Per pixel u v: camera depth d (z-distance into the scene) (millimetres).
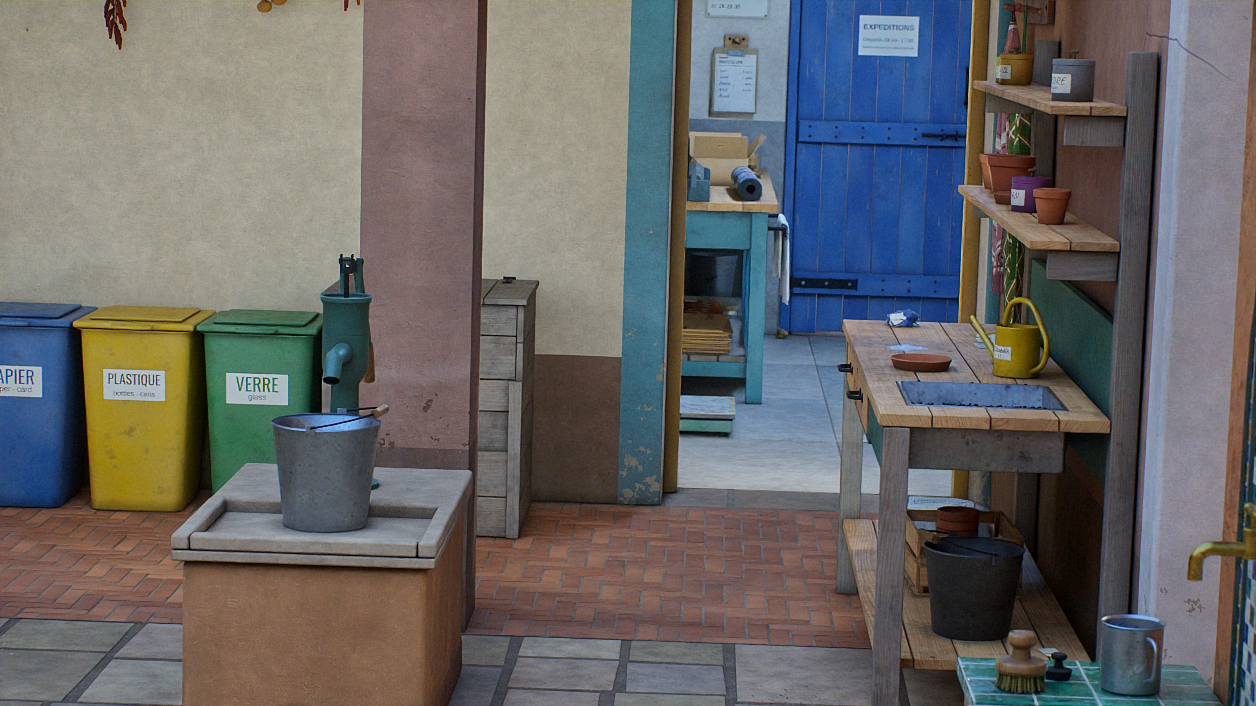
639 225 8989
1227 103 5662
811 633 7317
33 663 6760
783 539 8588
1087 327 6503
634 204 8980
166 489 8721
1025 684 4291
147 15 8954
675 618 7451
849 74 13683
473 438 7280
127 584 7675
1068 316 6851
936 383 6511
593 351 9047
